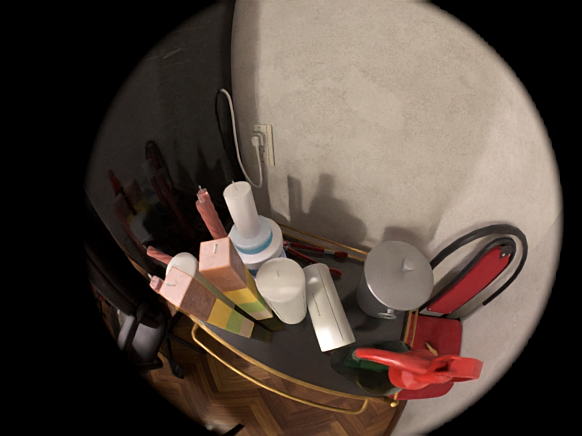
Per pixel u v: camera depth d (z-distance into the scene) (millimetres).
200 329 779
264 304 289
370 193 416
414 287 264
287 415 471
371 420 439
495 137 192
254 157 459
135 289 305
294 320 306
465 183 292
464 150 250
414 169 331
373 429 376
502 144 189
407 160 324
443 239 416
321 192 471
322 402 562
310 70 259
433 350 417
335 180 428
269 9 149
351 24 163
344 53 216
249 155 467
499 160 214
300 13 158
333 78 260
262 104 343
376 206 435
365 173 385
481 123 194
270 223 301
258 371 673
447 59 146
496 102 144
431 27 109
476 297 518
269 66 268
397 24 135
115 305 177
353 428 401
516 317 220
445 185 320
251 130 398
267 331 665
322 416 483
